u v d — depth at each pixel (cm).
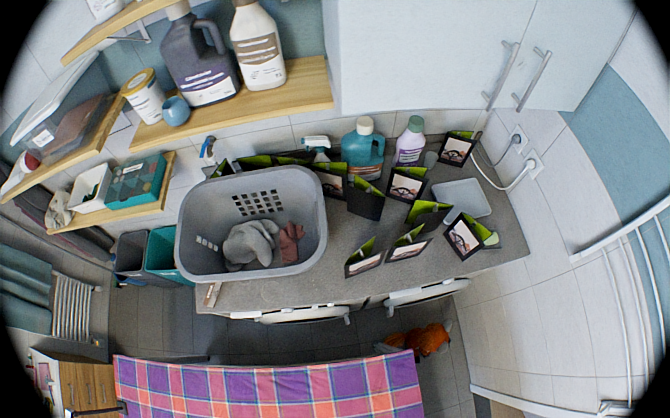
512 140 81.9
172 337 148.3
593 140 47.0
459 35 33.9
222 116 54.7
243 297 79.0
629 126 33.3
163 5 27.0
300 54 64.8
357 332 153.3
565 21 27.8
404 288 79.5
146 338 145.8
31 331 61.7
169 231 138.0
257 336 152.2
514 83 43.5
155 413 59.5
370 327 154.6
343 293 79.5
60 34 30.2
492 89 45.1
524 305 85.8
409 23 32.1
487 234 70.7
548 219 71.4
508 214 90.6
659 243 26.9
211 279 59.3
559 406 53.1
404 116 93.3
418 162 103.2
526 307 84.4
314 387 69.5
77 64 38.3
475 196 94.6
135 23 41.2
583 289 54.2
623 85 31.5
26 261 72.8
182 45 40.7
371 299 108.6
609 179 43.4
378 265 83.2
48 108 28.9
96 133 47.3
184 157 91.7
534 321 78.4
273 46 48.6
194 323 154.7
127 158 82.7
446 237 86.2
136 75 48.7
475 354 127.9
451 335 148.4
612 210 43.2
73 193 70.0
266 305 77.8
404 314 157.6
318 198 69.8
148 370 68.1
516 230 87.1
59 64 37.3
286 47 61.9
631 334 31.8
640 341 27.8
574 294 58.1
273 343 150.2
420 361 141.8
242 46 46.6
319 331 154.1
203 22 40.4
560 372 58.2
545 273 73.7
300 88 58.1
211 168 99.6
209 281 59.3
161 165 79.1
